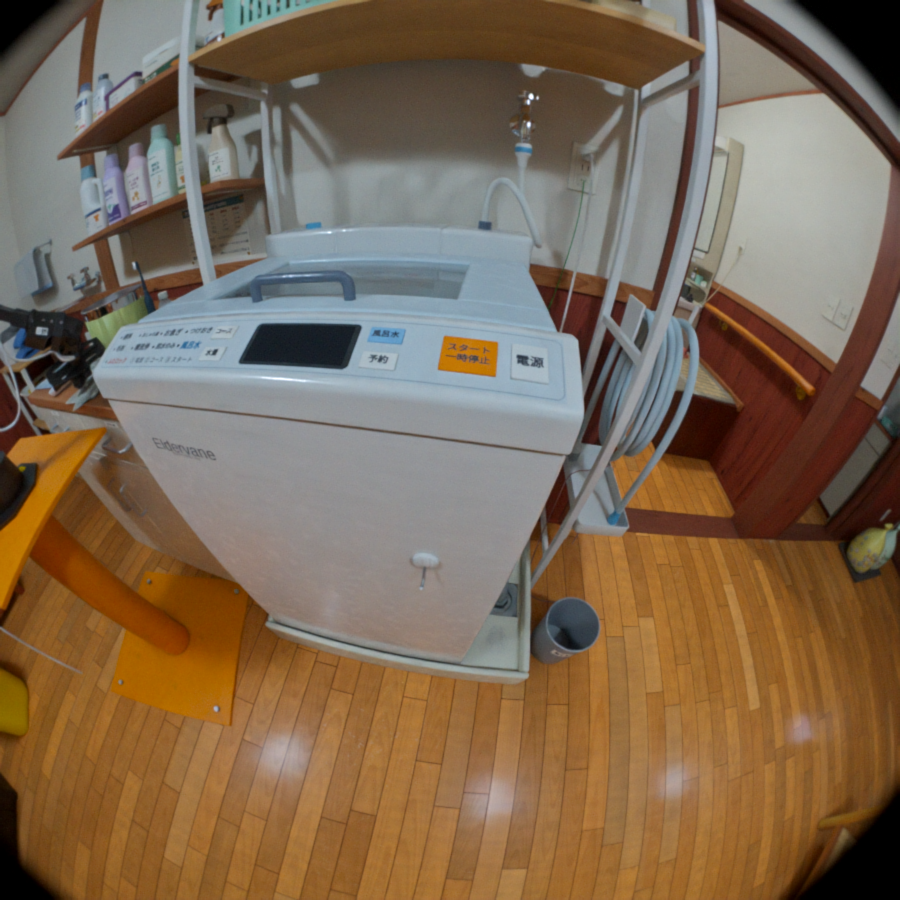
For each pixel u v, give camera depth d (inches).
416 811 22.36
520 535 13.58
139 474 25.11
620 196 21.52
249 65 11.64
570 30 7.88
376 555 16.89
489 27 9.35
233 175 20.74
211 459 13.99
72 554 18.42
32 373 40.96
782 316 39.21
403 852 18.26
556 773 24.99
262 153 22.82
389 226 22.07
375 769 26.07
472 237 21.25
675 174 18.24
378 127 20.97
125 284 34.16
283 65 13.15
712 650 33.33
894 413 27.72
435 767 26.53
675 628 37.22
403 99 18.84
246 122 20.18
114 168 17.92
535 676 34.65
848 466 41.82
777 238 35.28
